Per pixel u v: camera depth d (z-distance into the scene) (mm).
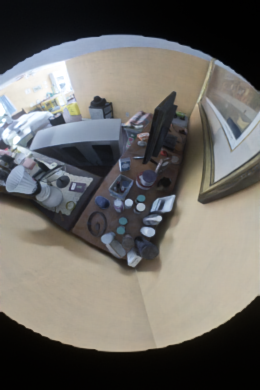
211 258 132
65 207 660
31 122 1605
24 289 72
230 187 148
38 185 426
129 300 186
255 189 90
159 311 106
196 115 740
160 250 397
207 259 140
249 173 92
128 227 614
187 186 494
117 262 518
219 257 113
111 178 727
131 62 478
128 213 643
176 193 631
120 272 395
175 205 545
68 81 2169
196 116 733
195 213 305
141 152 801
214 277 87
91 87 1165
